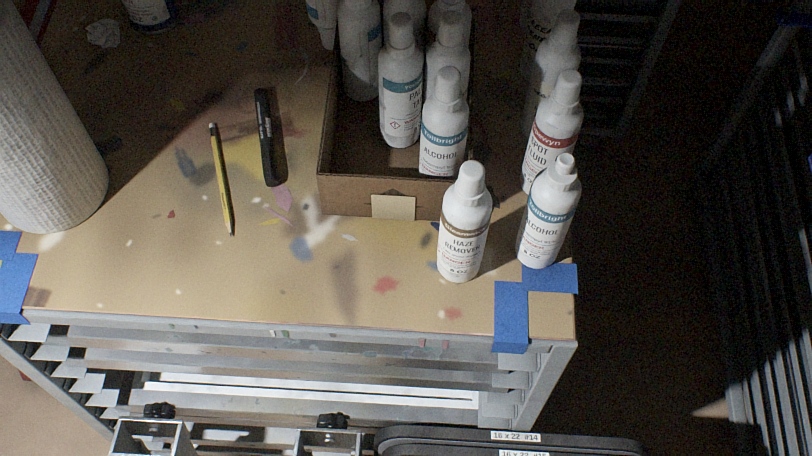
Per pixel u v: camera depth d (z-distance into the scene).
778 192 1.515
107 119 0.978
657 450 1.683
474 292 0.873
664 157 2.049
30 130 0.762
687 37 2.251
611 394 1.741
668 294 1.860
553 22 0.916
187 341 0.975
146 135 0.967
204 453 1.454
